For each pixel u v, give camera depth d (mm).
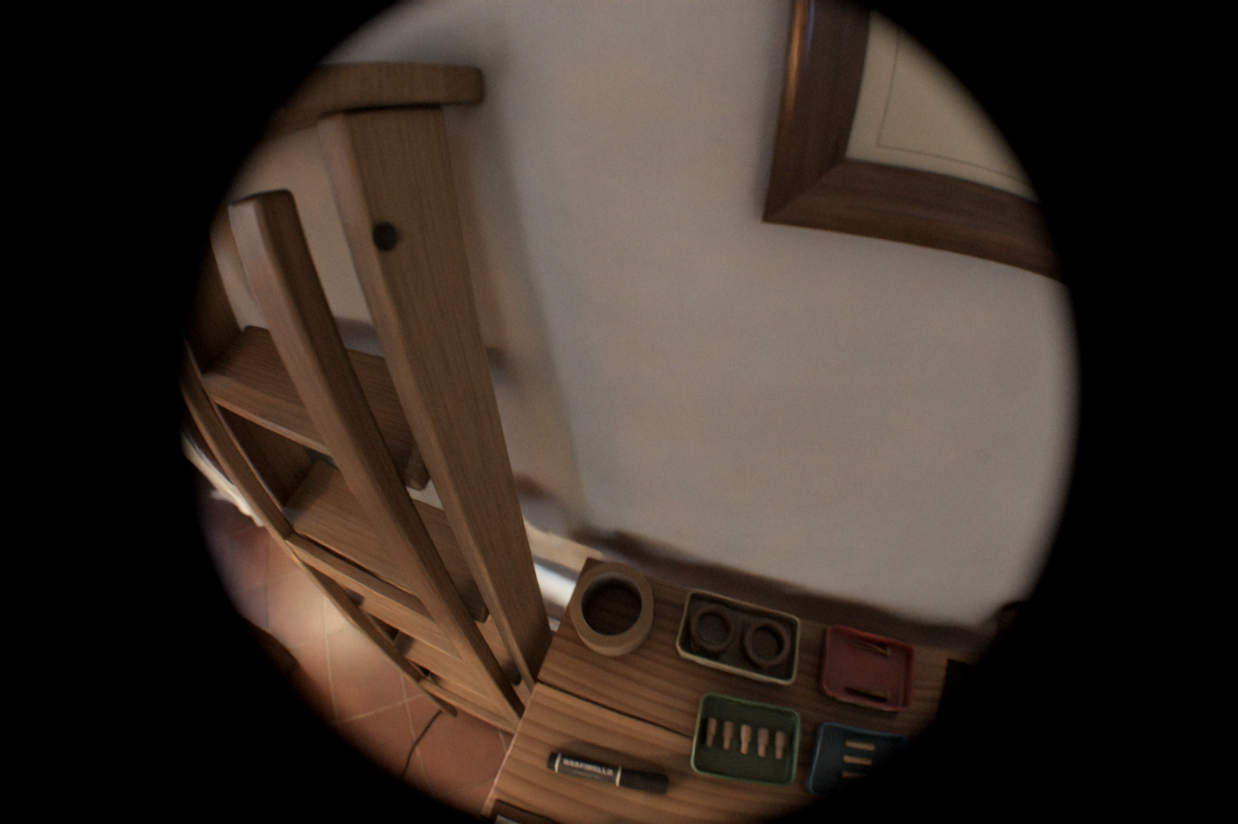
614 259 268
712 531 476
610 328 311
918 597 440
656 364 321
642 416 371
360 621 614
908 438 289
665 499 459
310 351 188
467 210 278
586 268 280
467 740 966
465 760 927
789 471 358
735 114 188
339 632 1165
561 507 566
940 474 301
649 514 496
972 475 290
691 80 184
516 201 261
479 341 281
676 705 427
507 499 368
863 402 281
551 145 228
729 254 241
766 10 153
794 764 357
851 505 362
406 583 428
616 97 200
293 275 170
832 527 395
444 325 244
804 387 290
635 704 429
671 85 188
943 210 168
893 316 231
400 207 191
